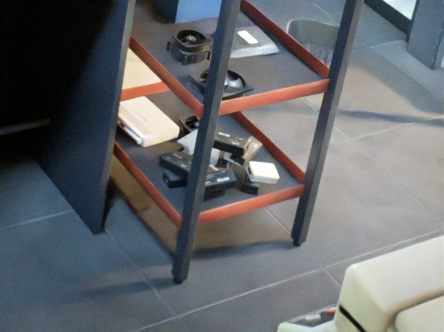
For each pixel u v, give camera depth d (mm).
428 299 863
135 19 3096
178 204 2960
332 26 4158
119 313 2817
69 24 3010
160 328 2796
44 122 3163
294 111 3748
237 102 2779
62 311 2791
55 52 3097
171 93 3414
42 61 3169
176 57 2942
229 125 3318
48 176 3229
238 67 2968
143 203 3199
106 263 2963
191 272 2987
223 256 3063
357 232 3251
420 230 3311
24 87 3285
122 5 2772
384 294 854
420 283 872
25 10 3213
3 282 2844
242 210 2977
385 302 848
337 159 3550
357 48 4197
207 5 3148
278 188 3094
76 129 3054
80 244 3009
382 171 3536
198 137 2761
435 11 4091
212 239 3115
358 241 3217
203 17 3160
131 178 3288
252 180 3039
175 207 2948
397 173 3541
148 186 2974
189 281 2956
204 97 2717
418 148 3684
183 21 3126
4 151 3300
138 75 3376
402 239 3260
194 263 3019
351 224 3278
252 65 2989
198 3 3126
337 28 4152
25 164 3264
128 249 3023
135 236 3072
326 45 4171
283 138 3599
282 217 3251
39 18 3150
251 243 3129
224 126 3309
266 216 3242
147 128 3180
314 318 943
